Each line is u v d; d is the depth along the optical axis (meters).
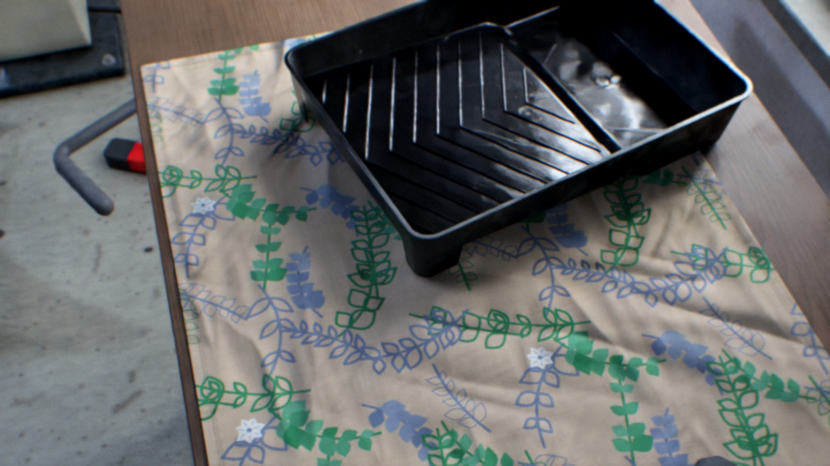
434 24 0.861
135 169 1.962
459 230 0.696
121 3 0.933
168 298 0.727
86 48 2.150
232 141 0.822
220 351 0.697
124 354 1.713
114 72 2.119
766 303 0.728
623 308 0.724
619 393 0.680
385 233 0.765
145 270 1.824
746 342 0.707
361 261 0.748
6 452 1.598
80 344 1.725
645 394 0.680
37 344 1.724
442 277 0.740
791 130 1.127
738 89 0.791
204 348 0.699
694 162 0.813
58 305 1.774
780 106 1.137
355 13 0.927
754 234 0.769
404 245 0.725
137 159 1.938
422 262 0.718
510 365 0.693
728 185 0.800
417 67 0.846
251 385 0.681
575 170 0.782
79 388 1.671
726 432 0.663
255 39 0.903
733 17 1.191
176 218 0.771
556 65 0.879
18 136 2.029
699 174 0.805
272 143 0.821
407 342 0.704
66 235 1.872
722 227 0.771
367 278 0.738
